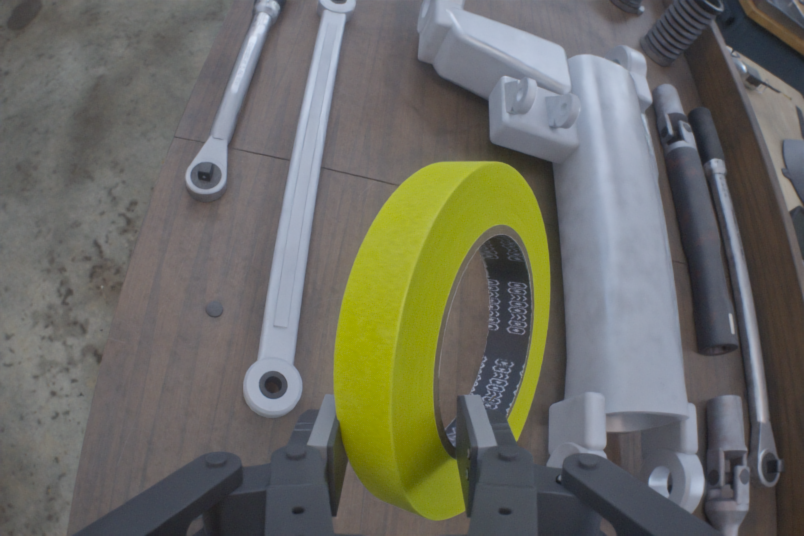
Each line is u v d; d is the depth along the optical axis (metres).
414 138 0.462
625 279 0.360
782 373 0.456
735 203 0.568
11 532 0.890
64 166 1.261
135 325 0.333
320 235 0.398
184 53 1.516
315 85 0.434
